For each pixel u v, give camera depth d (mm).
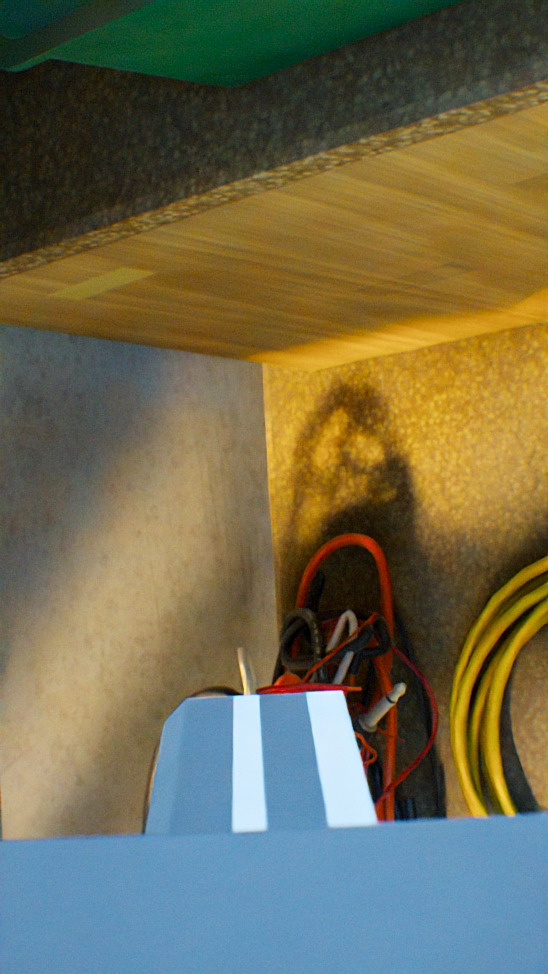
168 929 61
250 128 557
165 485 927
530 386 829
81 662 863
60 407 874
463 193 588
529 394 829
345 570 907
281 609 938
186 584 931
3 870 66
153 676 902
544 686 815
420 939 60
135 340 815
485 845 67
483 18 491
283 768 111
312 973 57
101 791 863
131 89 600
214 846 68
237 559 966
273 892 64
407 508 879
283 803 104
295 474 935
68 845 68
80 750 855
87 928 61
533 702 819
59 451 869
